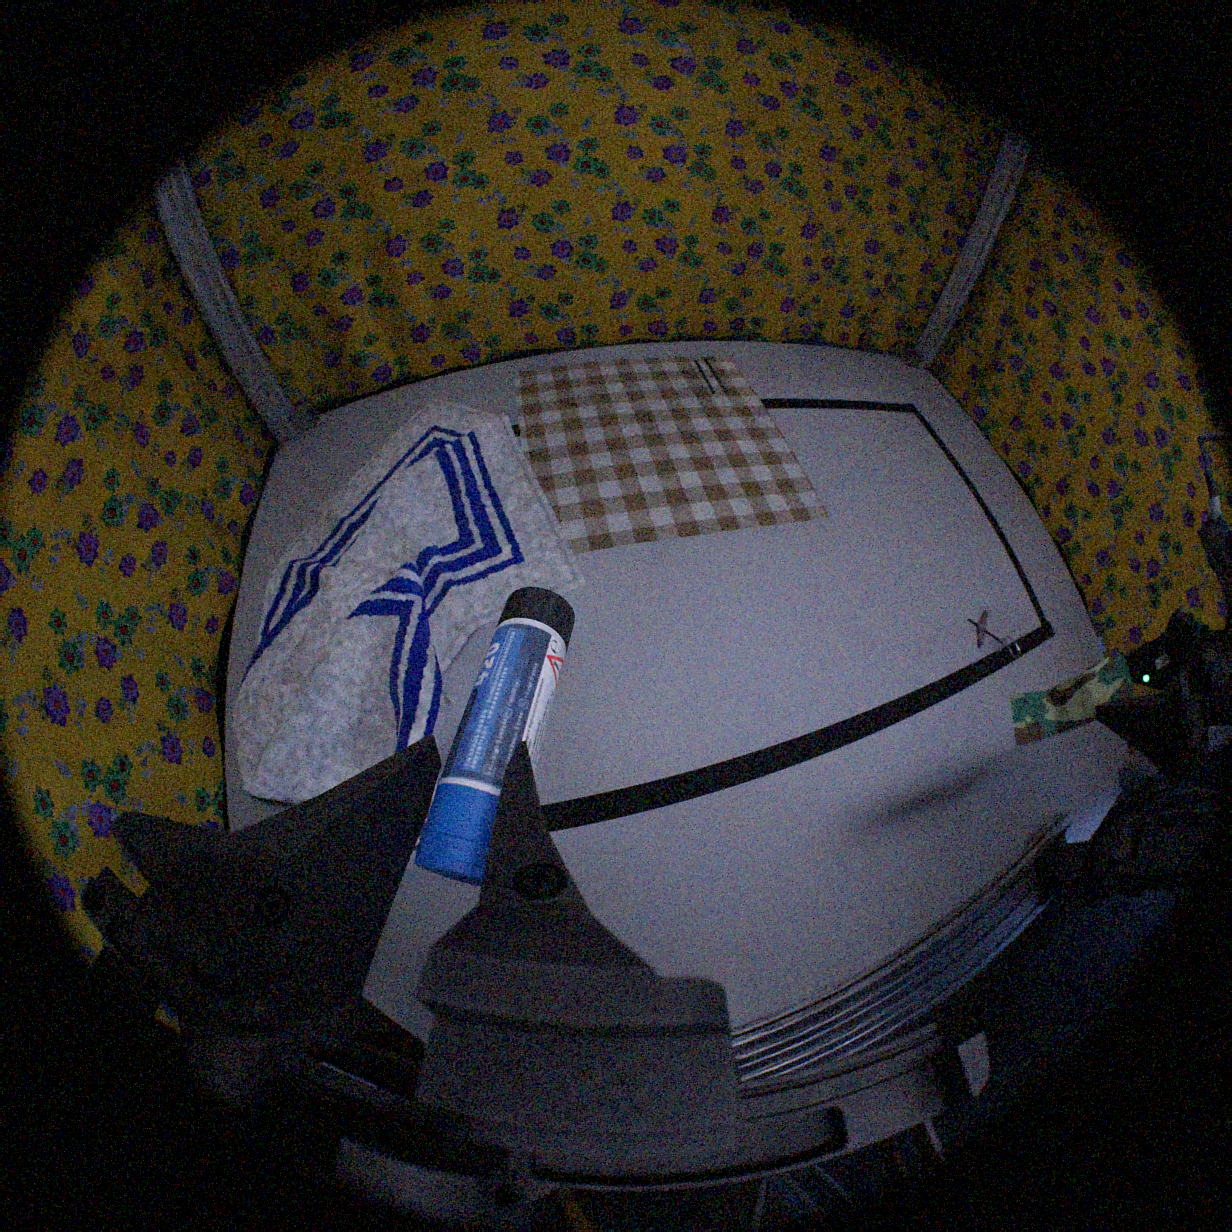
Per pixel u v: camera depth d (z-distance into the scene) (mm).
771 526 456
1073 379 343
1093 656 400
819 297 571
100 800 131
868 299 561
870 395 594
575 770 345
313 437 516
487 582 412
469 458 472
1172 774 66
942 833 314
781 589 423
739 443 510
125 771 172
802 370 605
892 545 456
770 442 515
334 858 62
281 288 338
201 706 314
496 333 544
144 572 247
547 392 543
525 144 281
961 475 529
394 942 268
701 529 449
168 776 228
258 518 452
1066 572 467
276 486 476
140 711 213
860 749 355
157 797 205
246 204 191
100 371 130
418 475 443
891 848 313
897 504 486
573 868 310
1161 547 252
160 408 244
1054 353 357
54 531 114
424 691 327
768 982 264
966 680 384
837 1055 202
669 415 527
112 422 168
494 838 65
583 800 335
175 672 284
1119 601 361
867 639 402
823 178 338
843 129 246
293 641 372
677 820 329
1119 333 197
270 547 431
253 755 292
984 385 549
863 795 336
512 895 52
